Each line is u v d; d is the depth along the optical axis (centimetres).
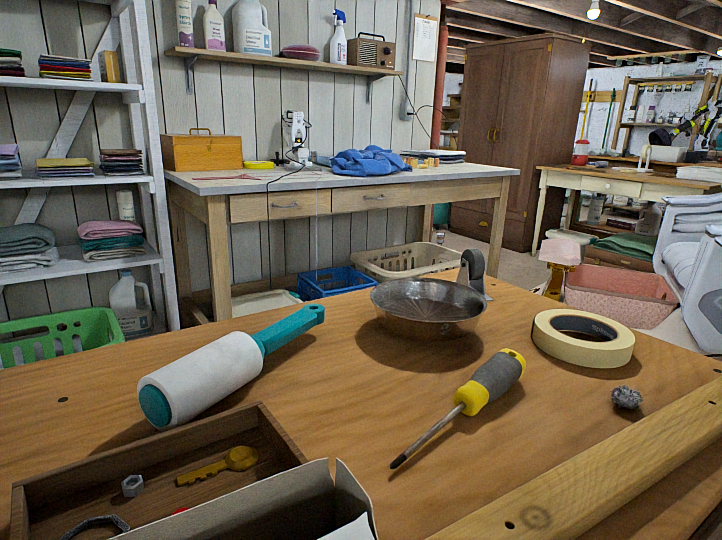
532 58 363.9
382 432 39.1
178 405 36.3
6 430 37.7
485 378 43.0
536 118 369.1
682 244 213.4
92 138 198.7
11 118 184.3
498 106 397.3
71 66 160.7
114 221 193.0
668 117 546.7
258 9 206.4
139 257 189.8
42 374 45.8
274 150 248.3
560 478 32.1
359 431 39.1
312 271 253.3
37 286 202.2
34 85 160.8
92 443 36.6
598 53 486.2
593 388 46.7
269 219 179.9
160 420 37.1
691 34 427.7
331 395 44.0
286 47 223.2
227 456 34.4
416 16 276.1
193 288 243.7
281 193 177.7
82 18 185.2
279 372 47.6
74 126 192.2
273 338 47.7
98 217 208.5
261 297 233.5
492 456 36.7
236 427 37.1
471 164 276.4
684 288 187.6
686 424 38.4
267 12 226.1
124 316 199.6
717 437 39.3
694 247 205.0
